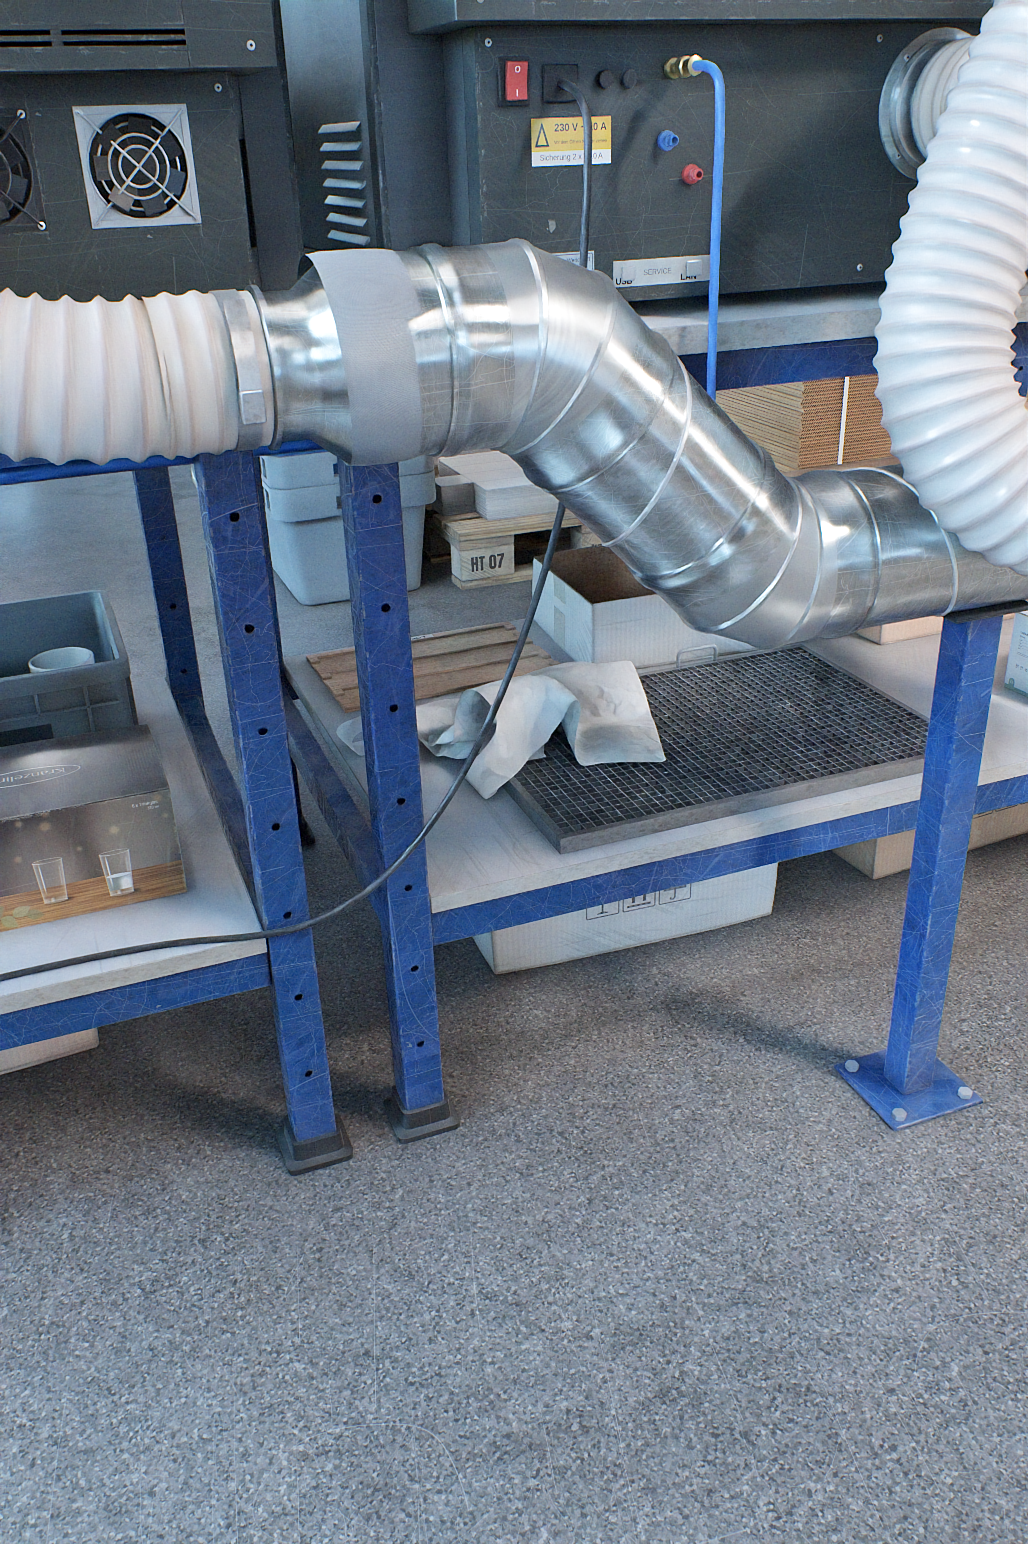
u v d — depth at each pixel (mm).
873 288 1327
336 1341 1180
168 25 971
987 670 1218
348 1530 1019
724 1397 1115
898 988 1412
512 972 1694
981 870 1886
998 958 1686
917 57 1154
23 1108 1483
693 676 1773
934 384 970
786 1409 1102
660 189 1126
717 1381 1129
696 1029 1573
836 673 1769
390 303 835
